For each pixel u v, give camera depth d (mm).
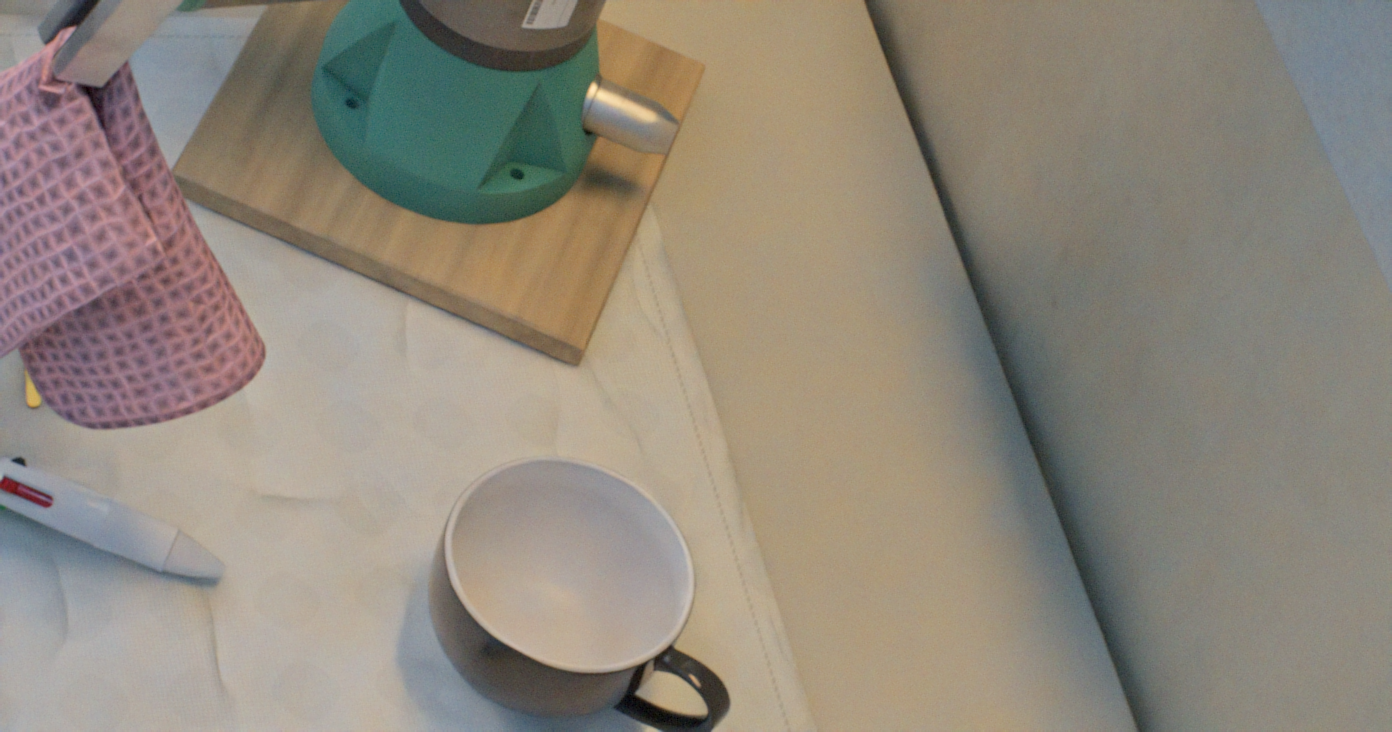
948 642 1350
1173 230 1335
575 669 1203
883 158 1514
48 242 1054
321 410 1322
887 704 1320
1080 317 1410
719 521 1349
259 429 1307
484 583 1281
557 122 1370
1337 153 1223
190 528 1267
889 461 1401
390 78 1352
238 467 1292
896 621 1348
